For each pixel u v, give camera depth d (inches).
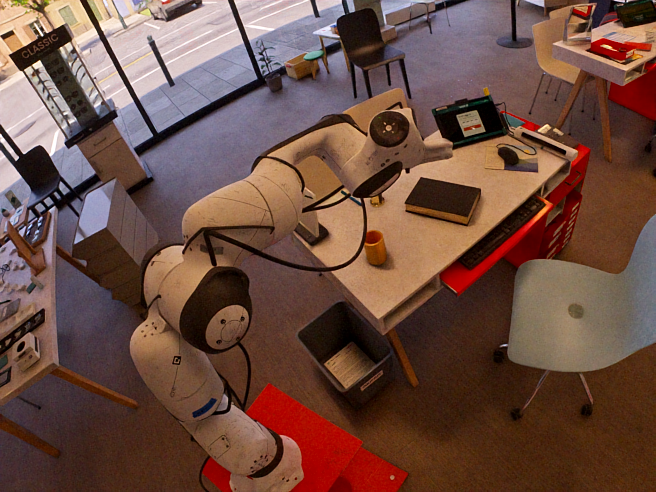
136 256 93.21
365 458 59.57
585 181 88.62
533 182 53.15
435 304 77.45
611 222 77.84
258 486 32.19
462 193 52.91
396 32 194.67
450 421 60.60
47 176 139.33
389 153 25.56
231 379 77.13
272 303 88.48
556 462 49.95
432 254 49.22
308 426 38.71
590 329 44.73
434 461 56.61
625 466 45.78
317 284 89.02
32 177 136.36
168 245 22.14
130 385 81.51
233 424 25.43
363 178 27.06
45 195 130.02
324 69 177.87
